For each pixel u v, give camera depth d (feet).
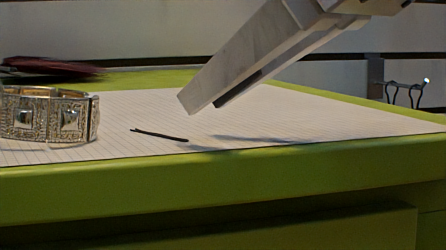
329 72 2.964
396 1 1.109
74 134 1.169
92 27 2.580
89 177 1.046
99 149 1.153
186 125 1.388
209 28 2.745
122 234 1.251
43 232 1.199
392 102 3.103
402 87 2.857
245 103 1.706
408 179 1.257
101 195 1.056
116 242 1.194
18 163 1.045
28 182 1.013
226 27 2.769
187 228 1.275
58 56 2.551
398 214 1.383
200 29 2.732
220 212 1.313
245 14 2.789
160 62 2.739
